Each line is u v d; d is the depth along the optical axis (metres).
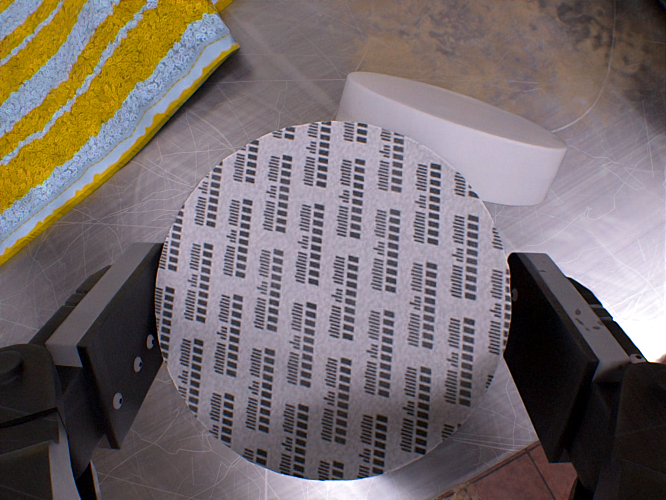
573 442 0.068
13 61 0.210
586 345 0.065
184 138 0.195
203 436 0.176
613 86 0.172
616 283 0.162
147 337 0.086
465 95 0.169
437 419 0.078
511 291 0.094
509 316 0.078
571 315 0.072
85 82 0.196
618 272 0.163
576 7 0.179
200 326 0.086
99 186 0.198
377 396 0.080
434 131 0.112
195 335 0.086
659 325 0.158
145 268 0.084
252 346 0.084
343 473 0.079
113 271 0.083
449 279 0.081
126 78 0.189
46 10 0.210
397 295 0.082
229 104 0.194
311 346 0.082
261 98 0.192
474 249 0.081
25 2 0.215
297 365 0.082
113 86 0.191
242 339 0.084
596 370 0.063
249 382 0.083
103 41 0.189
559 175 0.171
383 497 0.163
